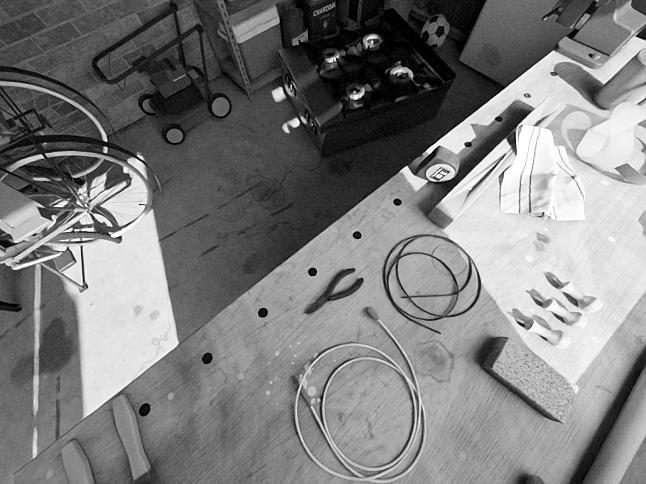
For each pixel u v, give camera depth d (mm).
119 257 1446
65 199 1069
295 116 1816
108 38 1469
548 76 625
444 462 346
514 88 614
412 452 351
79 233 1279
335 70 1550
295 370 397
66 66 1438
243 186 1599
